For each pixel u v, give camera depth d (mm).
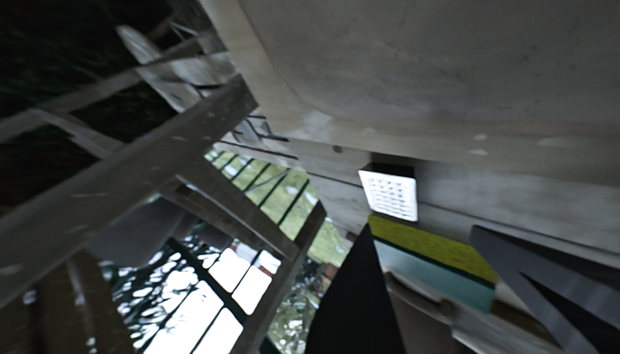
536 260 68
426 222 145
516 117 54
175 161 221
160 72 751
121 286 898
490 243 82
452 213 124
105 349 480
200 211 327
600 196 79
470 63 50
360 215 199
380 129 86
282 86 99
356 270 60
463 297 152
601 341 61
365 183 127
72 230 180
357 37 58
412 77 58
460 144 74
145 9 1532
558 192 85
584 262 63
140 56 1110
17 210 179
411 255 147
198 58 555
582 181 67
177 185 264
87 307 571
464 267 131
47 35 1192
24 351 397
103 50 1259
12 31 1082
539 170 69
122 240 305
